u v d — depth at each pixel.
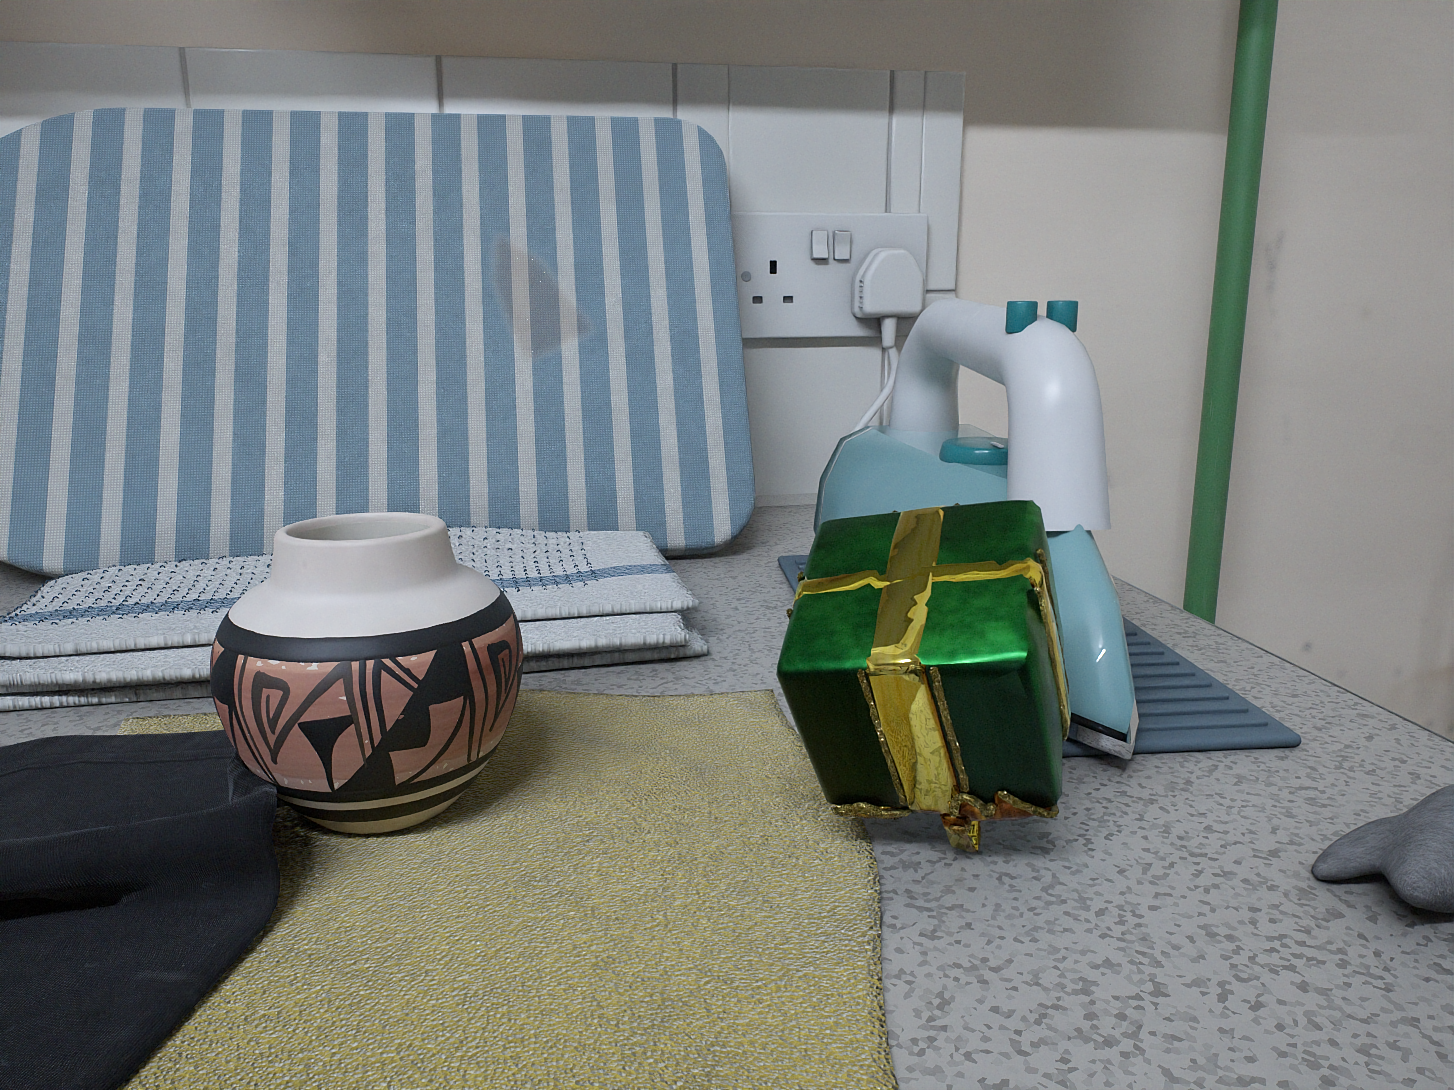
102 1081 0.211
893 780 0.281
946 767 0.272
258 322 0.610
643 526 0.613
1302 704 0.407
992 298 0.788
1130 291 0.808
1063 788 0.341
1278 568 0.890
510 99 0.686
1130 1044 0.226
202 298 0.609
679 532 0.616
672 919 0.271
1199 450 0.778
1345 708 0.403
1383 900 0.278
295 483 0.591
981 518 0.291
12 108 0.635
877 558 0.291
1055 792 0.271
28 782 0.336
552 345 0.632
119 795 0.328
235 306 0.610
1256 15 0.702
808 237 0.733
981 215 0.772
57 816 0.315
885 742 0.273
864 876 0.288
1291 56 0.789
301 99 0.663
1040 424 0.381
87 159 0.619
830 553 0.300
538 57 0.692
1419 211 0.839
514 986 0.245
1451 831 0.265
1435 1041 0.227
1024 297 0.793
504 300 0.635
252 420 0.596
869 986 0.244
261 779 0.292
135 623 0.444
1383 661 0.933
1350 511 0.891
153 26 0.647
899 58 0.735
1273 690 0.421
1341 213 0.826
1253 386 0.846
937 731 0.264
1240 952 0.257
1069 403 0.378
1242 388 0.845
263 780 0.291
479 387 0.619
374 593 0.291
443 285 0.631
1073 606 0.363
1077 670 0.358
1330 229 0.827
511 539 0.555
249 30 0.657
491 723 0.307
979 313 0.453
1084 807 0.328
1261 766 0.355
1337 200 0.823
